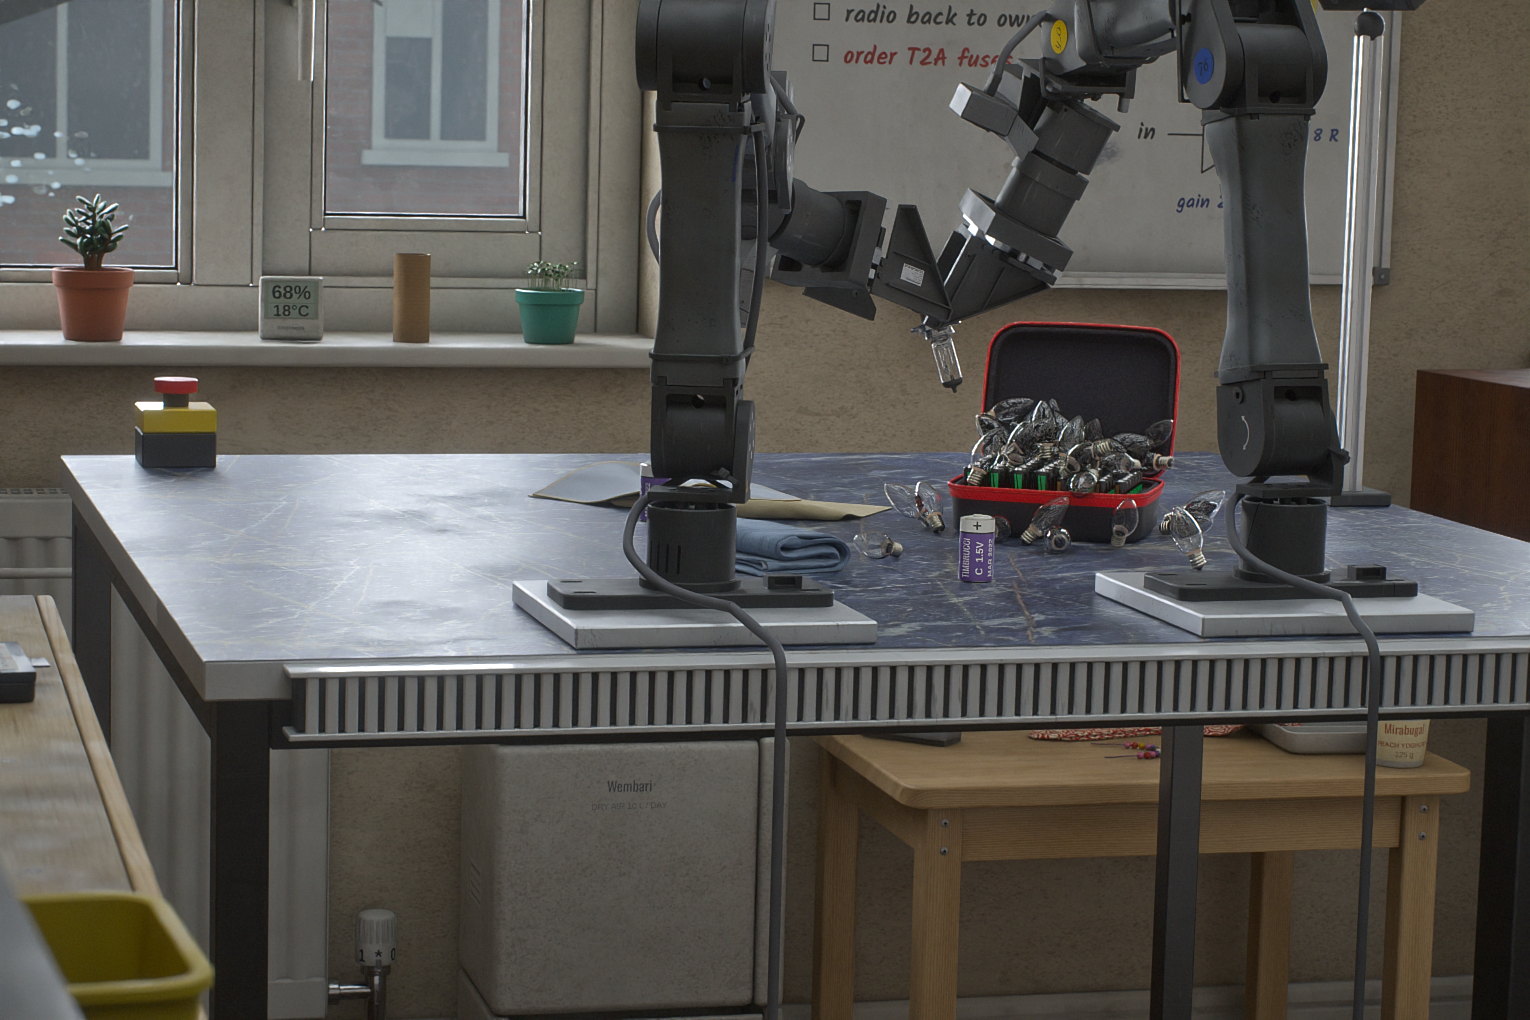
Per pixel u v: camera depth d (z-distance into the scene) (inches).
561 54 166.06
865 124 161.66
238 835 88.44
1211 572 100.41
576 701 88.86
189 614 94.40
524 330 160.19
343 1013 161.28
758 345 162.20
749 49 92.28
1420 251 169.82
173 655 97.45
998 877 168.45
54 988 26.14
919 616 97.48
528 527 113.93
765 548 104.82
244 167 162.38
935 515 115.13
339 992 157.77
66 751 68.05
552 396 160.10
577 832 151.43
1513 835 162.09
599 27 165.67
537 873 151.21
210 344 154.76
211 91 161.57
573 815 151.29
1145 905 170.53
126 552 106.25
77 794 64.14
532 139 166.39
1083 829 148.91
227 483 123.46
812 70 160.72
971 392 165.05
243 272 162.97
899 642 92.94
